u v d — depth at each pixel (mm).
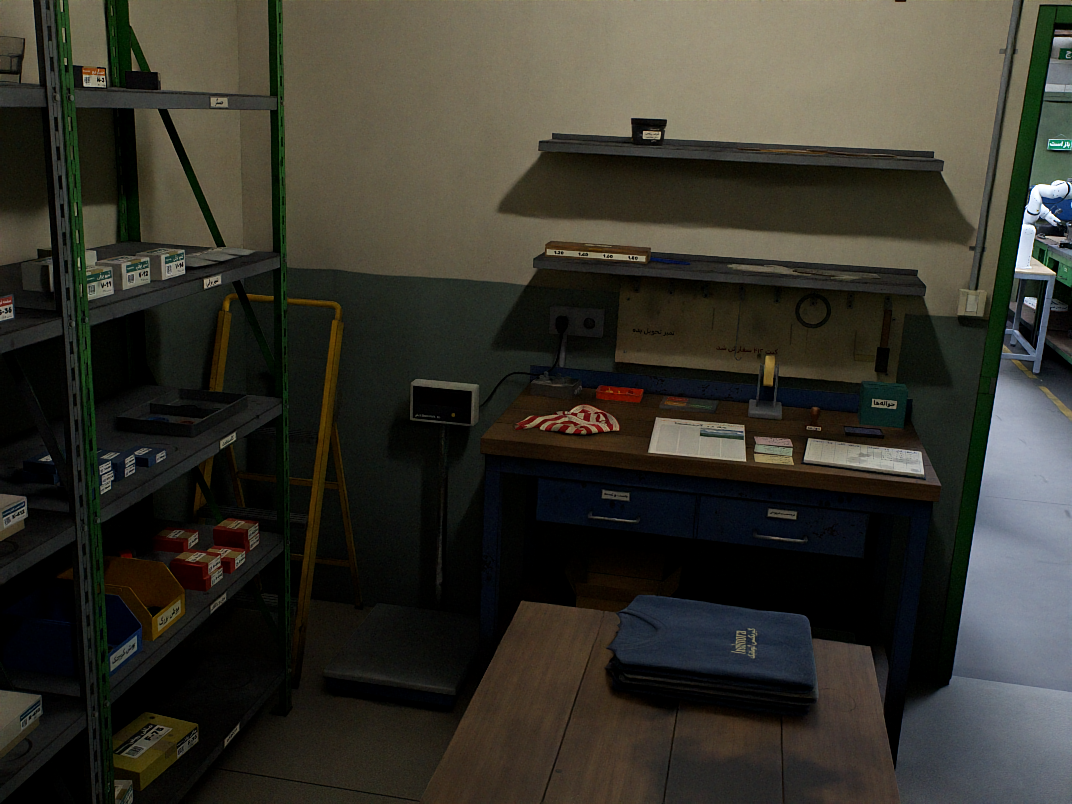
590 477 3025
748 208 3409
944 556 3551
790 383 3514
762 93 3321
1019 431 6702
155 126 3167
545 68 3428
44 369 2773
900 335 3381
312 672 3541
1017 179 3243
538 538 3792
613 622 2175
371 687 3374
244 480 3952
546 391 3502
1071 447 6420
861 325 3397
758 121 3342
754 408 3397
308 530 3445
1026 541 4944
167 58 3198
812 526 2939
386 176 3611
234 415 2902
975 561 4691
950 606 3589
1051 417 7057
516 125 3488
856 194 3337
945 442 3463
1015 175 3241
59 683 2353
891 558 3587
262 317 3818
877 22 3213
